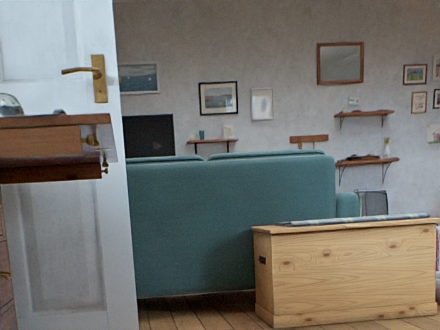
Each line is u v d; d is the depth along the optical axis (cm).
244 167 297.9
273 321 269.3
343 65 611.8
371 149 633.1
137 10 580.3
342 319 272.8
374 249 269.0
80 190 196.4
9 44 185.3
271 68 605.4
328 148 627.5
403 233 269.2
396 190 644.7
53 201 195.7
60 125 94.1
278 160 300.1
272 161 299.6
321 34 604.9
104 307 204.9
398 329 253.5
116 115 193.4
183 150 610.4
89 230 199.6
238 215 302.2
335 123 623.4
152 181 293.7
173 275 303.6
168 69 593.9
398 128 632.3
